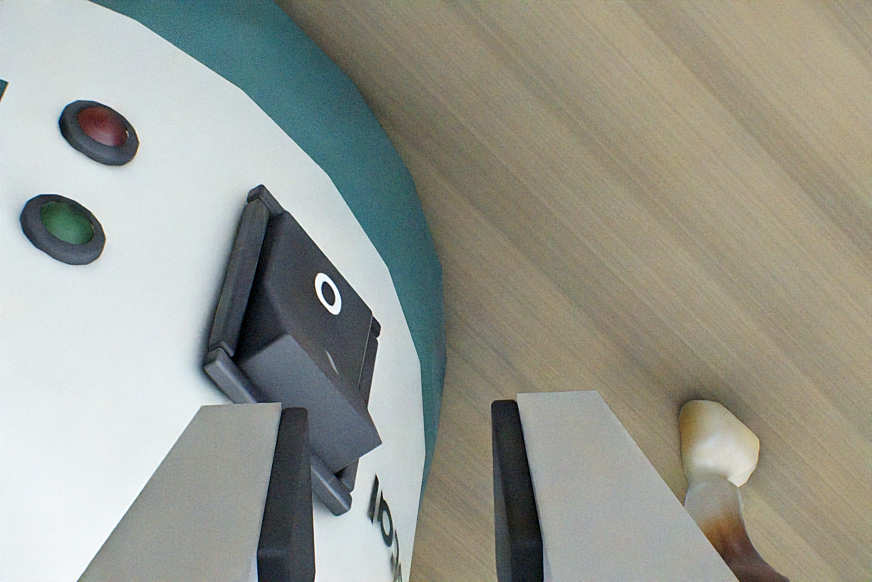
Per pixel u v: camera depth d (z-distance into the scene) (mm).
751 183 299
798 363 316
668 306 312
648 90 292
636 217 304
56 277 224
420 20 289
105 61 254
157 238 238
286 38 280
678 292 311
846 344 313
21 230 226
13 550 206
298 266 248
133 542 142
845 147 295
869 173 297
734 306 311
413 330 286
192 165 251
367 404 250
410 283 285
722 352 316
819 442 324
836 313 310
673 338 315
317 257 253
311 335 242
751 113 293
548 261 309
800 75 289
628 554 137
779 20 285
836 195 299
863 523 332
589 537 140
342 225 271
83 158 239
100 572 137
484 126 298
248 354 230
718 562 135
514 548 142
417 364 287
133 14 263
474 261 310
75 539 208
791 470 327
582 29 288
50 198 230
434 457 331
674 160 298
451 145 300
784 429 323
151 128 250
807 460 326
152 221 239
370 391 253
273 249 245
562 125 297
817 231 303
